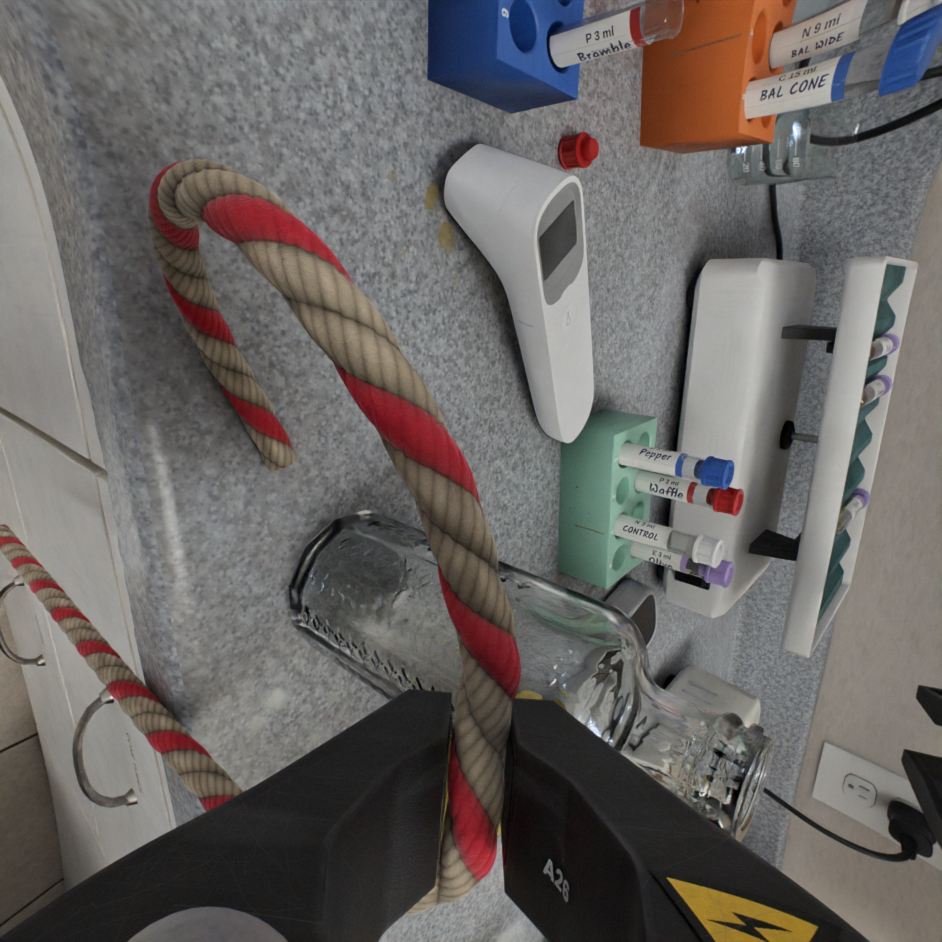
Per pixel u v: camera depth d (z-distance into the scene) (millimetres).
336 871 69
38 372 387
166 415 174
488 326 272
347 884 73
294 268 85
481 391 278
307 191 193
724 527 434
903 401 574
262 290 188
